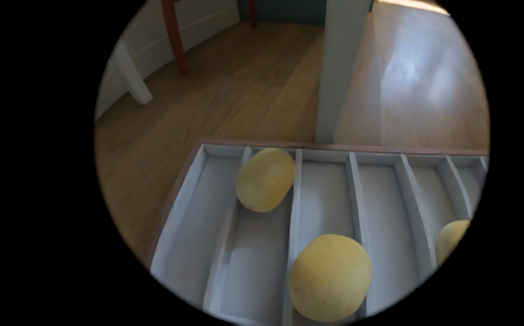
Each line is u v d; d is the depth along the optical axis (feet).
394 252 0.517
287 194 0.668
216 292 0.413
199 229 0.580
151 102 1.136
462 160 0.683
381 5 3.418
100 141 0.896
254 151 0.744
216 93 1.172
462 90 1.192
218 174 0.731
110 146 0.868
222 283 0.456
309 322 0.398
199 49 1.748
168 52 1.542
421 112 1.010
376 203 0.634
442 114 0.998
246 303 0.435
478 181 0.651
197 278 0.474
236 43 1.804
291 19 2.224
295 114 1.011
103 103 1.071
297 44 1.730
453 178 0.619
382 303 0.416
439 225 0.559
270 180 0.509
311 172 0.730
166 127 0.961
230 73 1.355
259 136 0.901
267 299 0.445
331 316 0.285
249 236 0.568
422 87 1.198
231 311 0.415
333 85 0.568
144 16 1.200
